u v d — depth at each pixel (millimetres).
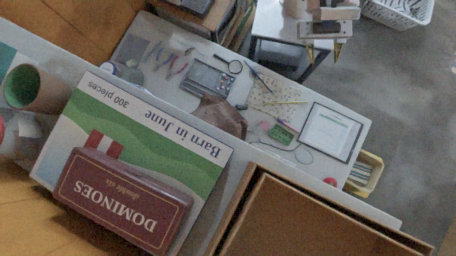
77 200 308
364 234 382
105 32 1063
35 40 429
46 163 358
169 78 1146
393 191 1811
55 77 384
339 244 381
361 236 382
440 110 1875
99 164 312
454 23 1958
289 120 1124
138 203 307
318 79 1905
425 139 1851
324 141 1106
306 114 1128
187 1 1096
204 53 1161
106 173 311
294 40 1141
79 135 363
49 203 355
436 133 1856
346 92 1893
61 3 778
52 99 361
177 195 322
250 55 1392
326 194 397
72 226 333
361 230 383
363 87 1897
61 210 356
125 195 308
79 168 312
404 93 1891
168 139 361
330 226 384
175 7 1113
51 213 333
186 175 356
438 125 1862
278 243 382
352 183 1569
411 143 1849
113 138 362
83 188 309
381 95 1890
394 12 1710
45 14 741
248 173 303
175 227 304
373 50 1929
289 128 1122
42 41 428
